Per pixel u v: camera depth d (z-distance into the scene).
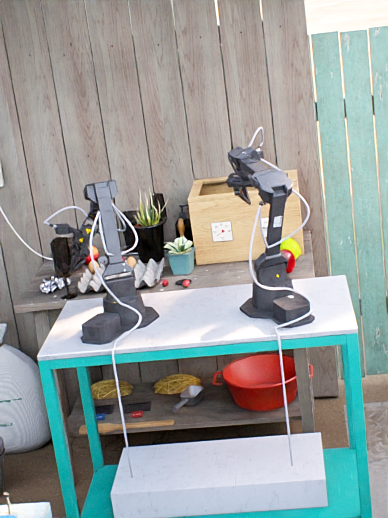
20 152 4.003
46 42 3.859
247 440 3.443
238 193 3.300
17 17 3.838
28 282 4.173
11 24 3.849
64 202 4.051
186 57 3.831
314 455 3.288
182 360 4.223
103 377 4.279
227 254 3.697
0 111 3.959
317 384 4.203
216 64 3.829
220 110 3.882
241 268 3.617
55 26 3.838
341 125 4.011
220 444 3.440
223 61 3.824
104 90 3.898
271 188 2.883
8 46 3.876
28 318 4.224
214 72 3.839
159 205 3.760
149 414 3.852
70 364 2.996
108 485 3.471
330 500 3.205
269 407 3.743
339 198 4.103
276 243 3.007
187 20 3.788
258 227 3.655
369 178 4.068
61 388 3.701
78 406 4.000
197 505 3.205
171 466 3.337
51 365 3.001
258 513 3.185
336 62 3.936
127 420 3.826
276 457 3.307
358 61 3.929
